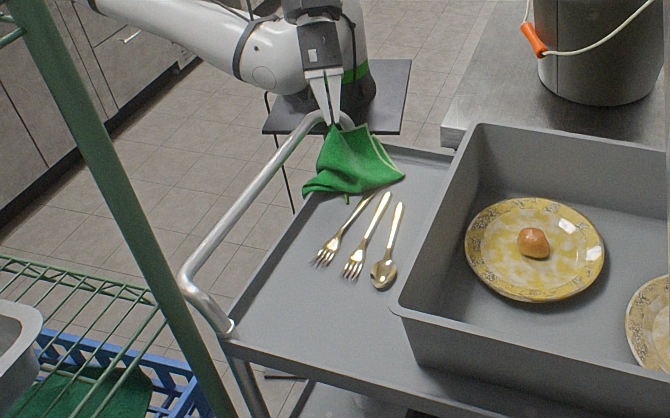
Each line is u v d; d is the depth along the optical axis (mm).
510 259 887
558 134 927
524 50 1246
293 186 2273
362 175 1009
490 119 1061
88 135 521
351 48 1268
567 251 897
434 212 800
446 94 2739
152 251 618
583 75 1043
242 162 2388
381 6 3456
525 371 694
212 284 1918
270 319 826
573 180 961
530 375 697
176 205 2203
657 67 1063
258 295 858
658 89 1125
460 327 661
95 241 2072
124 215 579
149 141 2506
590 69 1028
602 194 958
